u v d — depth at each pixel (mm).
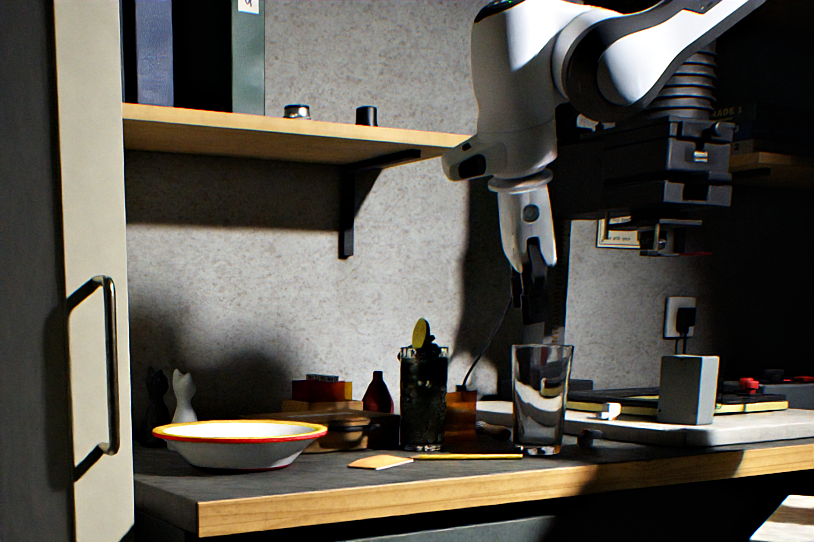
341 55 1762
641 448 1464
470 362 2010
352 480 1192
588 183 1766
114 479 1111
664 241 1717
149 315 1686
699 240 2240
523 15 1108
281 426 1379
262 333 1788
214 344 1749
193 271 1708
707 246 2255
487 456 1354
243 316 1765
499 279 2006
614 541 2286
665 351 2253
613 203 1701
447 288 1953
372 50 1788
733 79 2201
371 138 1545
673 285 2228
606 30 1048
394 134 1563
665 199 1615
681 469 1386
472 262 1969
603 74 1056
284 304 1797
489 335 2020
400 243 1886
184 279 1703
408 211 1881
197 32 1510
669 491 2296
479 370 2024
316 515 1127
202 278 1717
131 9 1368
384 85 1811
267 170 1737
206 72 1499
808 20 2158
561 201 1824
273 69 1709
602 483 1322
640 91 1067
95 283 1051
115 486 1113
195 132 1470
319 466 1307
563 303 1949
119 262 1070
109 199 1053
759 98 2247
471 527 1254
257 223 1746
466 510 1270
